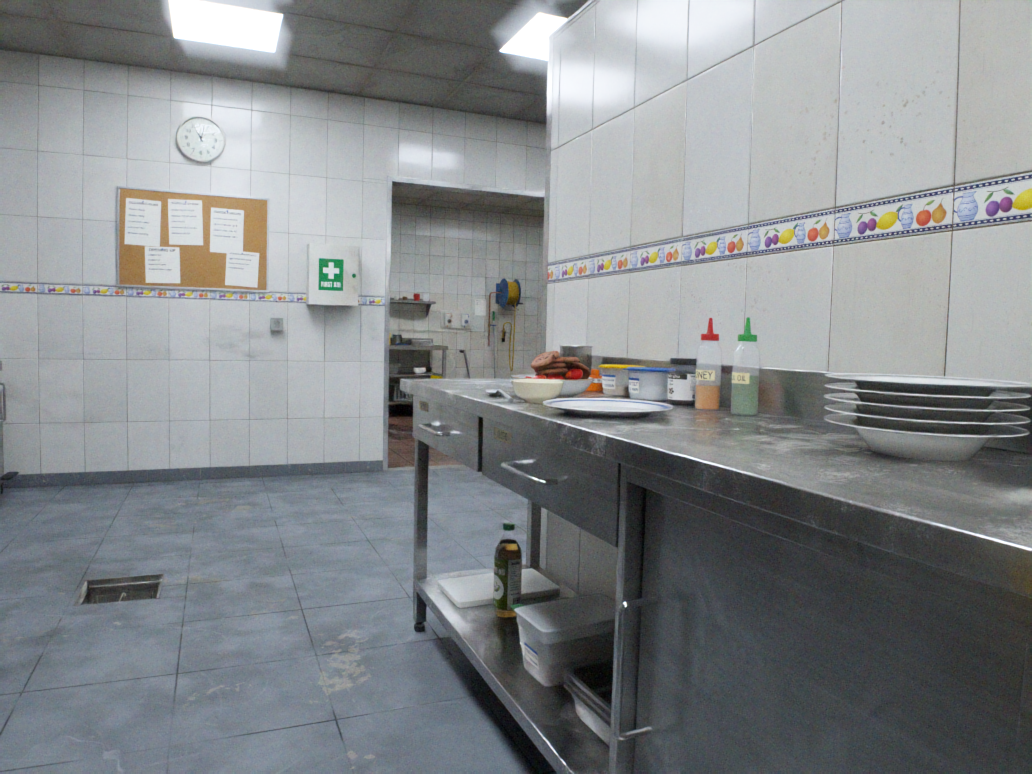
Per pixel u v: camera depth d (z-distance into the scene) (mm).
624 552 1155
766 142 1576
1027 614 566
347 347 5164
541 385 1608
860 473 846
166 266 4649
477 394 1857
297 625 2485
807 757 832
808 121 1461
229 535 3550
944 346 1185
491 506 4328
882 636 738
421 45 4144
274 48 4211
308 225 4998
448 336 9669
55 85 4333
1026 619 567
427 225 9449
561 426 1294
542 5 3591
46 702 1890
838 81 1387
